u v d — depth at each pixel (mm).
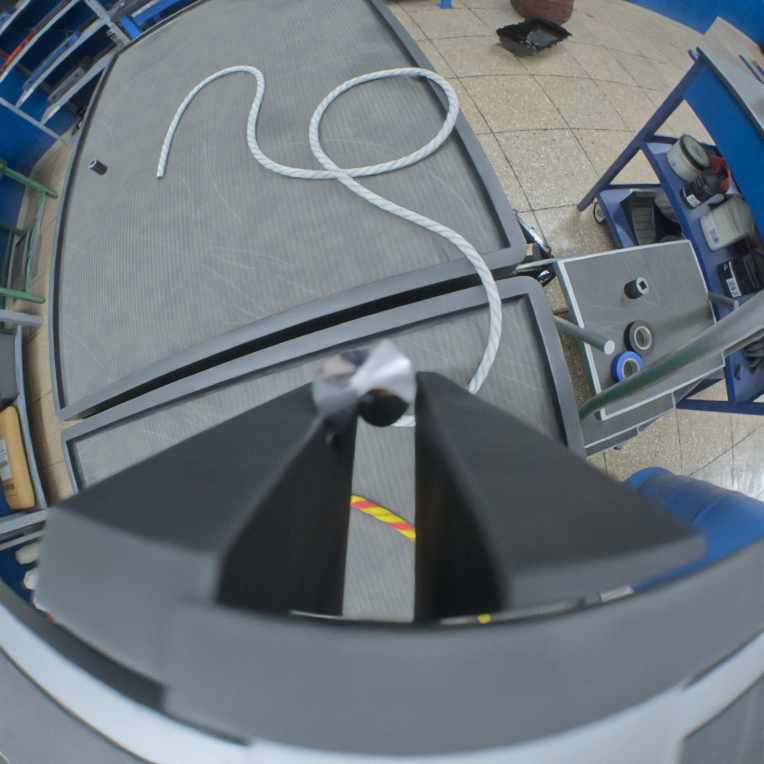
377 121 230
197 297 240
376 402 70
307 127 235
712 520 577
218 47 248
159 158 248
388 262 228
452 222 225
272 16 243
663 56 1027
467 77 1150
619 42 1063
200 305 239
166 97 251
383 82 230
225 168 240
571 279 482
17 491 1010
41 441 1327
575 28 1091
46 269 1341
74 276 255
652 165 611
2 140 812
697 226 604
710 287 582
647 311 470
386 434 228
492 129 1142
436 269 213
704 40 928
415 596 73
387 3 1186
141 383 230
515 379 221
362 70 232
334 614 62
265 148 237
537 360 220
